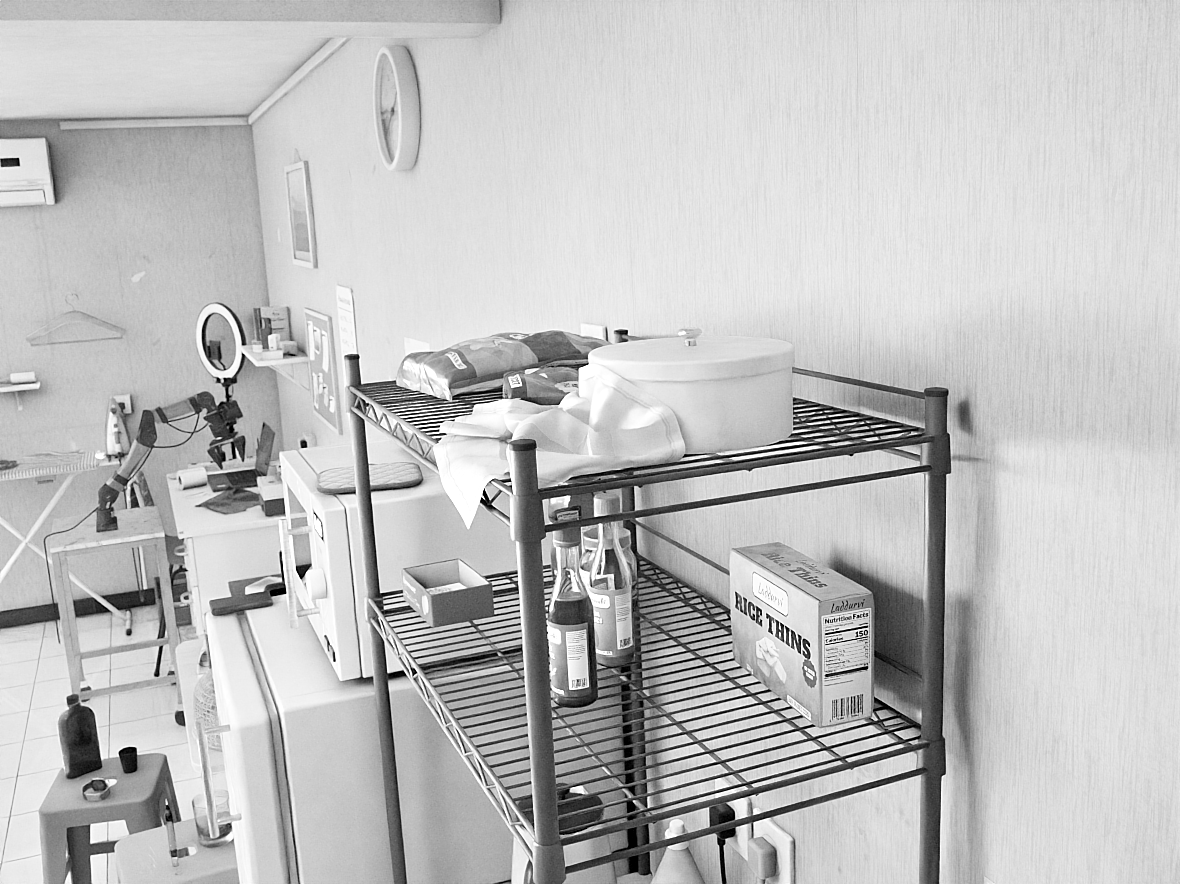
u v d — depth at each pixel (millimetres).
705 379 912
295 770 1524
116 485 4178
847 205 1093
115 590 5561
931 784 1018
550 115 1790
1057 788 918
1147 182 769
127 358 5414
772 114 1196
